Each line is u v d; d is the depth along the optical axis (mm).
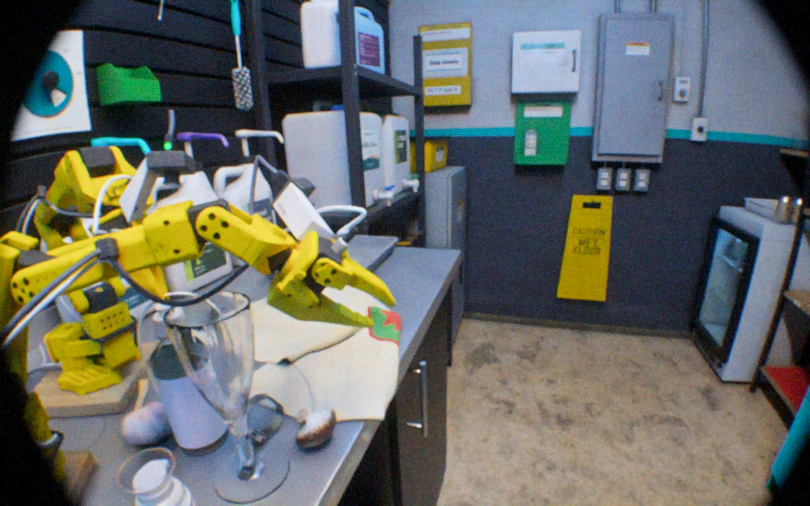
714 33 1643
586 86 1905
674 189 1939
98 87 628
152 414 362
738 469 1232
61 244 397
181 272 735
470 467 1381
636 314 2210
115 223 319
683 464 1305
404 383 696
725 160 1818
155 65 750
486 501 1236
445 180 1758
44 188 343
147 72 681
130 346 445
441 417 1106
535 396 1758
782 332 1566
